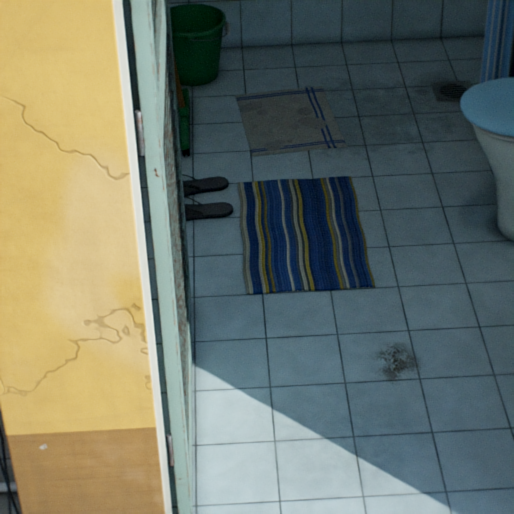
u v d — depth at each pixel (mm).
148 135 2213
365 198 3921
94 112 1970
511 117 3445
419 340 3343
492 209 3851
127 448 2410
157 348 3345
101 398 2330
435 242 3714
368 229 3780
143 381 2310
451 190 3946
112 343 2252
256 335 3379
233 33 4786
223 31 4779
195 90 4542
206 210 3862
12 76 1926
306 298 3507
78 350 2258
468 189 3948
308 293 3526
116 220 2094
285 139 4231
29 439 2383
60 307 2198
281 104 4433
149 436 2394
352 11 4758
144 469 2446
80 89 1945
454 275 3577
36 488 2462
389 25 4800
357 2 4737
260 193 3951
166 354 2516
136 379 2306
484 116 3457
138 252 2138
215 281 3584
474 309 3446
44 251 2124
